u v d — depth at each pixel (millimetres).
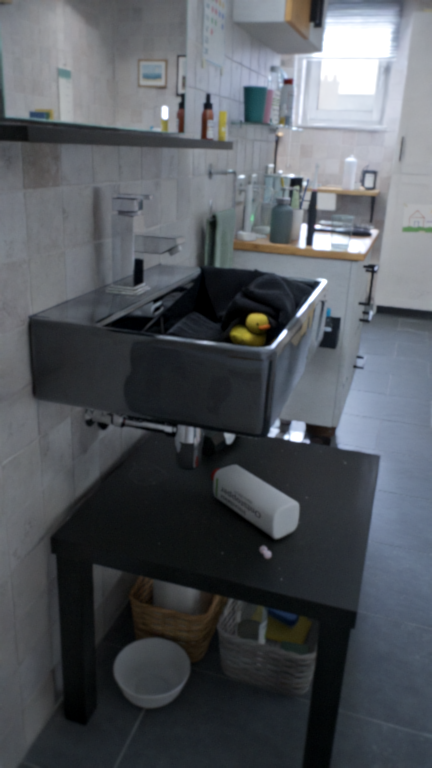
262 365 903
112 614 1552
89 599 1199
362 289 2256
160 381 964
